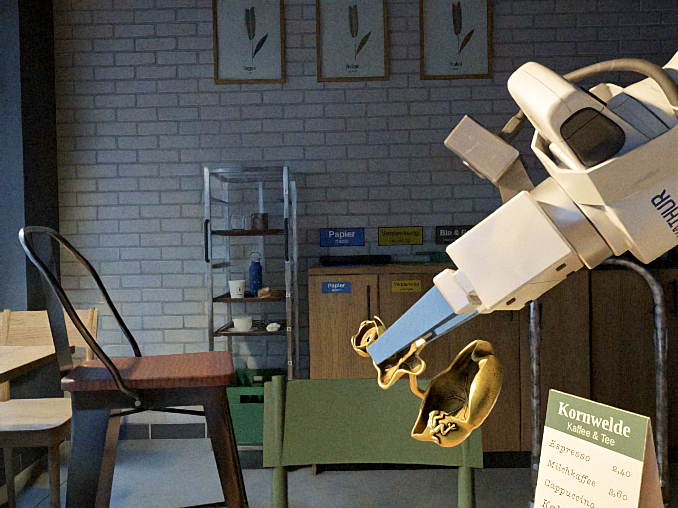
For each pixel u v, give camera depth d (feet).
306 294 10.534
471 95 10.449
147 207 10.525
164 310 10.550
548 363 8.700
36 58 9.861
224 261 10.537
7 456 7.613
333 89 10.468
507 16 10.411
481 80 10.438
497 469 8.919
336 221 10.500
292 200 10.226
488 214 10.478
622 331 8.780
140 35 10.474
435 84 10.444
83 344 7.651
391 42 10.441
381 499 7.960
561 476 1.758
